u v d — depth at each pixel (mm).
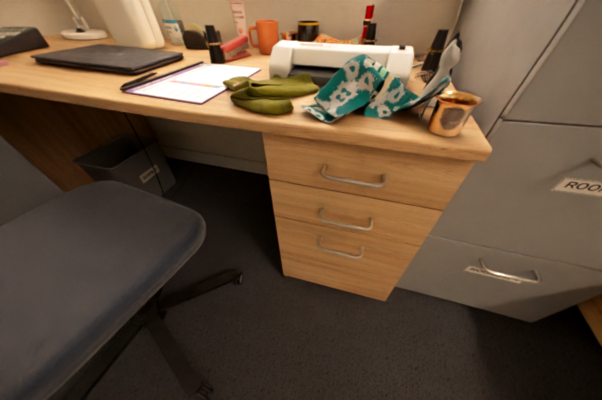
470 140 376
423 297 906
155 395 696
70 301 425
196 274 977
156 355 767
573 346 797
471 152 365
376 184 434
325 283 873
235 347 780
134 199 623
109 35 1062
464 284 763
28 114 977
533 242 570
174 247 511
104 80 596
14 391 337
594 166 422
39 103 1000
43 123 1021
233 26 968
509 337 810
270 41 814
